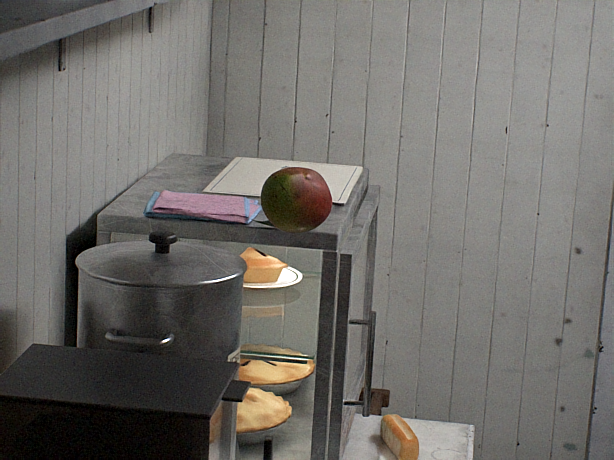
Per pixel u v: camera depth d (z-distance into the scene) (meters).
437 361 3.752
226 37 3.640
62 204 2.461
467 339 3.730
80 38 2.486
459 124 3.617
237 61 3.649
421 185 3.660
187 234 2.473
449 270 3.698
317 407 2.511
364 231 2.677
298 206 2.365
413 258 3.702
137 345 2.062
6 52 1.180
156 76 3.080
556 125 3.590
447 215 3.669
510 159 3.620
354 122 3.647
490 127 3.610
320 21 3.604
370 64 3.612
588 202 3.620
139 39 2.904
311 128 3.663
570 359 3.709
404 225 3.687
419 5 3.567
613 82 3.552
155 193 2.631
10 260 2.209
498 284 3.690
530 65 3.566
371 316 2.478
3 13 1.313
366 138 3.652
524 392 3.742
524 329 3.707
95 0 1.482
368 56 3.609
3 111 2.120
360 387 2.911
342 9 3.591
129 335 2.101
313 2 3.596
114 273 2.103
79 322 2.173
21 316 2.286
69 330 2.569
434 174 3.651
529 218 3.646
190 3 3.363
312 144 3.671
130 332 2.099
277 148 3.684
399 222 3.687
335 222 2.520
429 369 3.759
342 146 3.663
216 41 3.645
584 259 3.651
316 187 2.383
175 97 3.285
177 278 2.095
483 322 3.716
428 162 3.646
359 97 3.632
